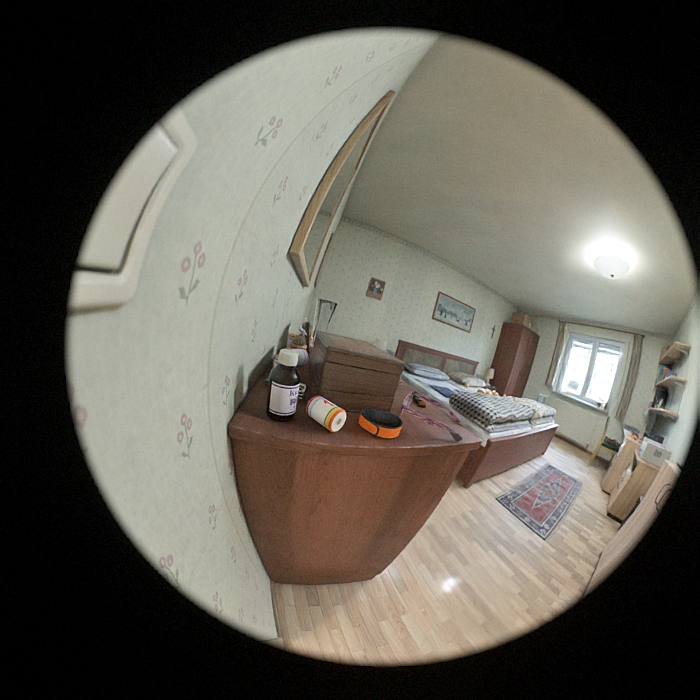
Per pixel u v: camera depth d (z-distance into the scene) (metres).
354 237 2.587
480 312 3.648
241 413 0.231
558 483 1.259
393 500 0.334
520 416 1.515
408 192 1.624
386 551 0.393
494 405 1.597
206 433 0.133
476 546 0.673
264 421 0.240
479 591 0.339
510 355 3.609
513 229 1.582
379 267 2.805
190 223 0.060
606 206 0.539
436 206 1.737
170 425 0.073
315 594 0.299
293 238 0.348
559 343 3.161
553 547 0.483
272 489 0.240
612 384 1.935
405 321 3.110
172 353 0.078
